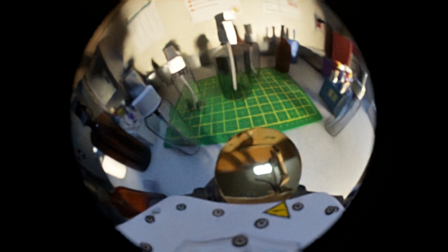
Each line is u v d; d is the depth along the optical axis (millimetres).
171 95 314
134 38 225
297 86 198
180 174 140
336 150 81
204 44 348
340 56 134
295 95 182
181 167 148
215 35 316
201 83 299
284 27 140
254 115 177
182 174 139
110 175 143
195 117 210
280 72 250
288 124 147
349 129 78
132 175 145
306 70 242
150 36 256
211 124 188
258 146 55
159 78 398
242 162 51
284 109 168
